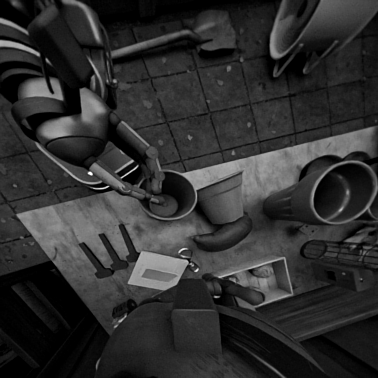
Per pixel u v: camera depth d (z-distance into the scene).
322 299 0.386
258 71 0.975
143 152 0.160
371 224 0.362
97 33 0.248
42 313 0.509
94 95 0.123
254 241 0.365
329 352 0.289
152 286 0.337
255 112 1.034
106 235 0.312
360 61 1.045
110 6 0.760
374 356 0.254
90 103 0.120
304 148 0.324
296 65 0.996
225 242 0.281
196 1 0.824
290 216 0.282
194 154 1.049
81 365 0.422
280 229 0.367
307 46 0.826
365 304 0.337
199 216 0.330
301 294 0.425
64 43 0.072
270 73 0.987
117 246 0.321
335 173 0.249
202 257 0.357
